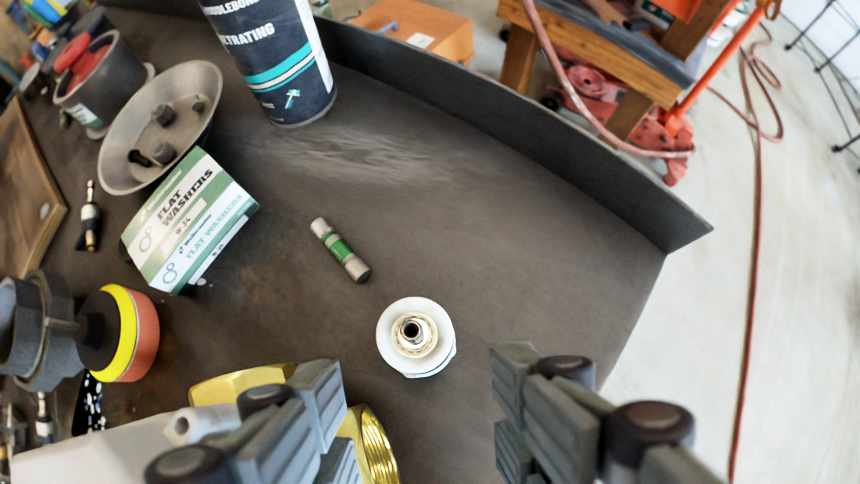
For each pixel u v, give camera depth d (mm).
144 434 63
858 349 1113
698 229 192
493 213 238
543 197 241
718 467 1010
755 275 1137
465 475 206
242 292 223
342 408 102
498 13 814
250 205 224
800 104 1440
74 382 203
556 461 61
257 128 249
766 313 1128
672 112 1024
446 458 207
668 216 203
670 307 1118
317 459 73
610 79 1256
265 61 174
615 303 228
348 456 101
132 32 291
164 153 215
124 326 179
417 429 210
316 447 82
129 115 222
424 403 213
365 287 226
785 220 1223
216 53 270
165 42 279
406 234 233
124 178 218
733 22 1204
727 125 1311
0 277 197
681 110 984
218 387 146
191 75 231
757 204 1227
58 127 258
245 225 232
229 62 266
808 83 1528
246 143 246
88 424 197
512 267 231
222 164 242
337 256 217
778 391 1067
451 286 227
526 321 224
